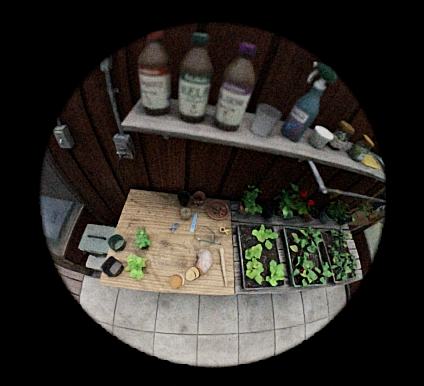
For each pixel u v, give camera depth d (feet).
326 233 3.257
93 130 2.090
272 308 4.578
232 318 4.228
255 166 2.693
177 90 1.674
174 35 1.199
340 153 1.803
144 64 1.074
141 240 2.215
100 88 1.588
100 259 3.927
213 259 2.677
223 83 1.210
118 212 4.363
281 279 2.463
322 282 2.619
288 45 1.224
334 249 2.949
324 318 4.479
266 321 4.298
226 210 3.260
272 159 2.590
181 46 1.296
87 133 2.118
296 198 3.536
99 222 4.726
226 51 1.337
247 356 3.617
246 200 2.961
